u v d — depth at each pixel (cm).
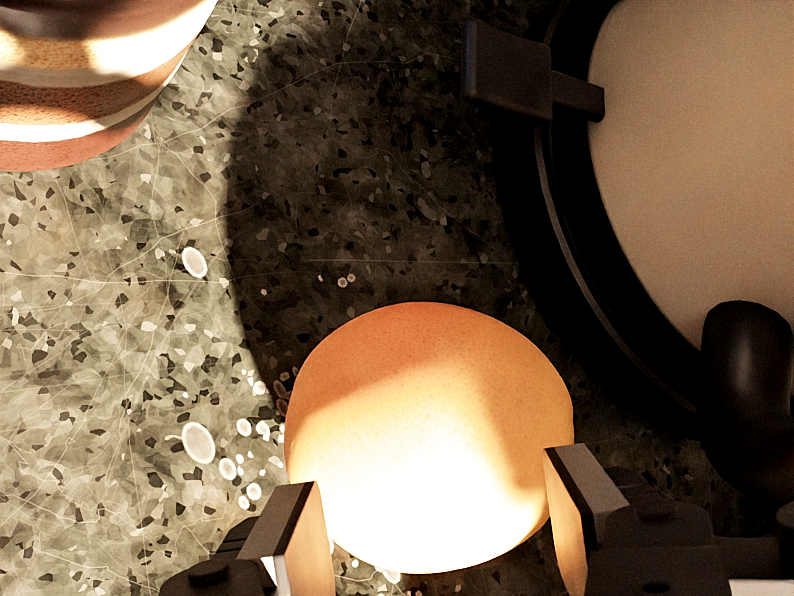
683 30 23.9
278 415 23.0
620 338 26.5
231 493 21.9
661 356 27.6
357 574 23.1
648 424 29.3
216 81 24.4
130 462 20.9
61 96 17.7
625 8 27.0
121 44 16.4
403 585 23.6
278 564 11.3
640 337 28.0
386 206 26.2
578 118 26.8
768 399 21.5
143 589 20.4
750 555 10.2
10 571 19.2
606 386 28.3
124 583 20.2
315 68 26.2
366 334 19.4
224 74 24.6
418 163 27.2
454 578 24.4
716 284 24.3
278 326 23.6
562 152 27.4
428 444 17.8
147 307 22.0
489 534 18.7
